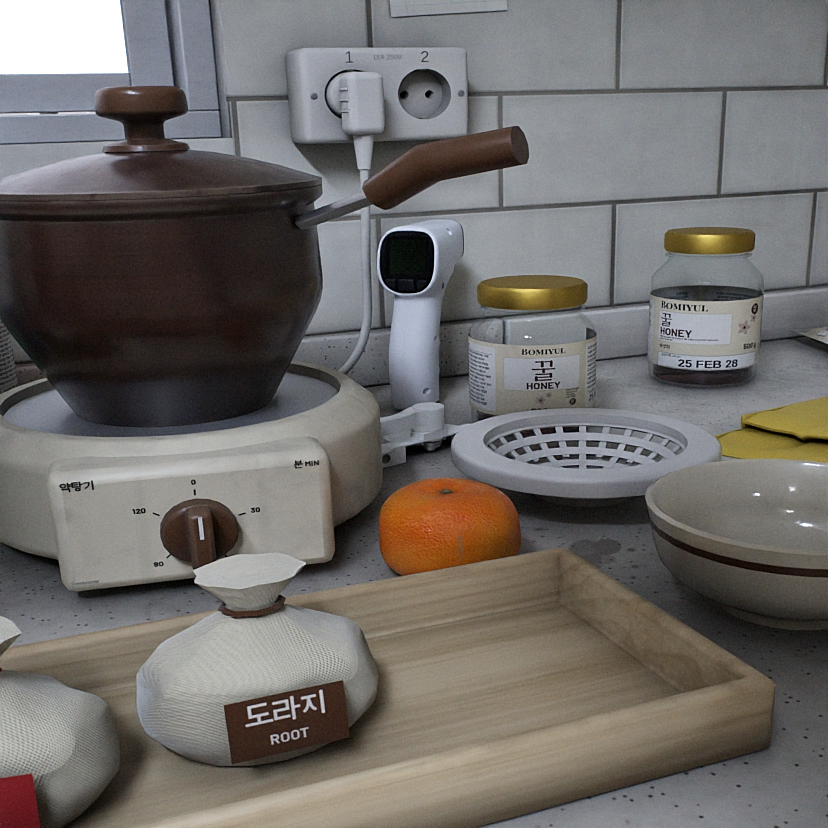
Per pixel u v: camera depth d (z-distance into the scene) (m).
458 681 0.395
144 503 0.465
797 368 0.879
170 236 0.467
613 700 0.379
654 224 0.919
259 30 0.755
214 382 0.510
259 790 0.333
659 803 0.330
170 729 0.335
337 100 0.744
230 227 0.477
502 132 0.457
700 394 0.807
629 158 0.891
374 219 0.827
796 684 0.396
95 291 0.472
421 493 0.486
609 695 0.382
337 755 0.351
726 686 0.345
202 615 0.405
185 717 0.333
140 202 0.456
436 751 0.351
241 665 0.335
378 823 0.306
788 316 0.984
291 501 0.481
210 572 0.348
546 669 0.401
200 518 0.449
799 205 0.968
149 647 0.398
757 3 0.891
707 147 0.915
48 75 0.767
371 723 0.369
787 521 0.501
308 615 0.357
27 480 0.486
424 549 0.469
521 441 0.636
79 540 0.463
